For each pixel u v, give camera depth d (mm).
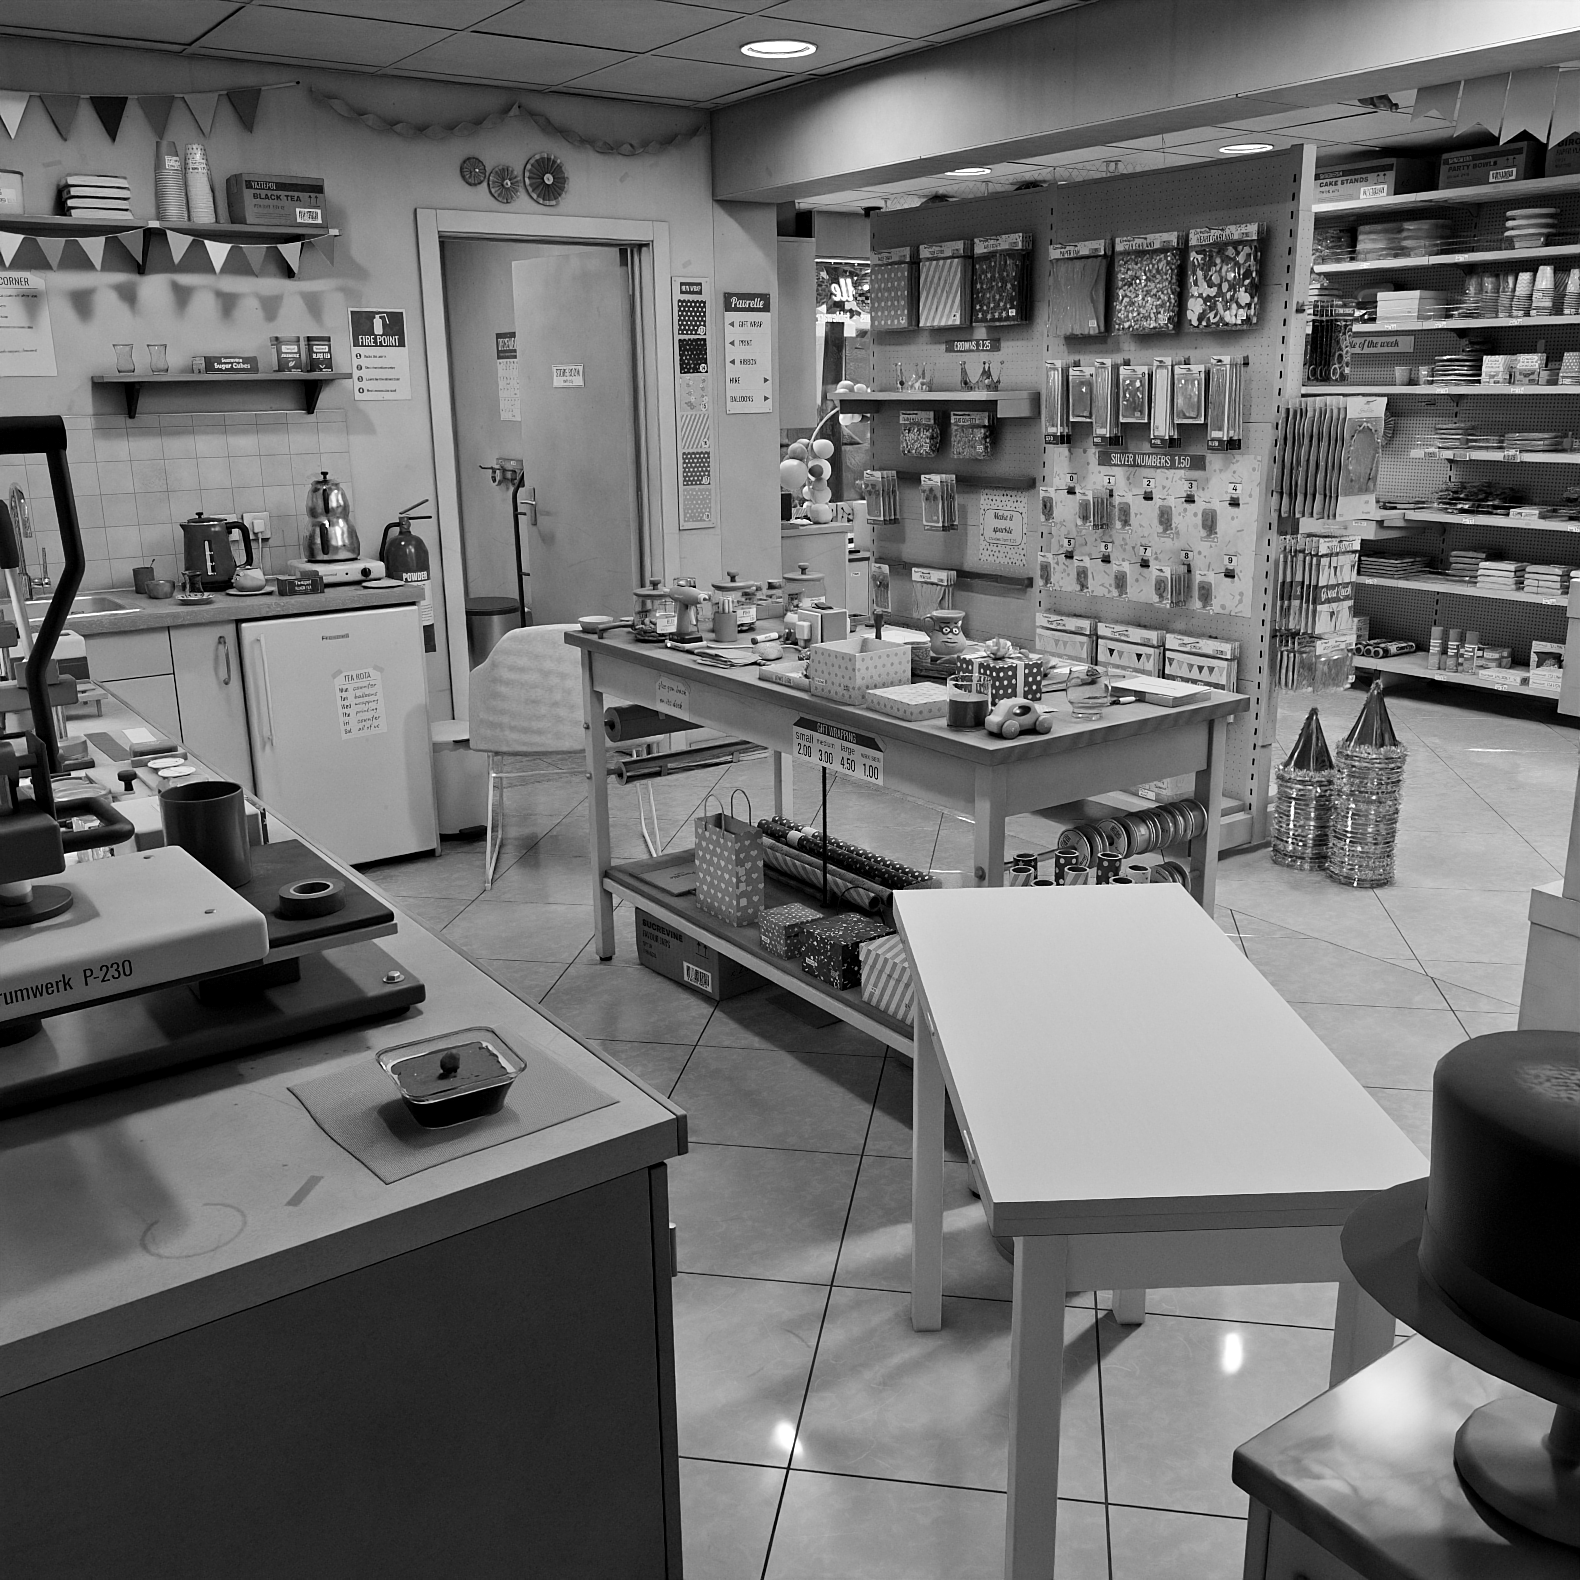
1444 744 6179
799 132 5128
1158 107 3890
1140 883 2475
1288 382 4400
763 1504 2060
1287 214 4312
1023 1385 1491
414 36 4301
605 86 5075
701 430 5791
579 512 6159
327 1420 1145
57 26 4128
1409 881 4530
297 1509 1146
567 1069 1372
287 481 4915
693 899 3701
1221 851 4840
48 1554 1038
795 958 3314
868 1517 2033
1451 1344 842
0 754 1145
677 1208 2799
